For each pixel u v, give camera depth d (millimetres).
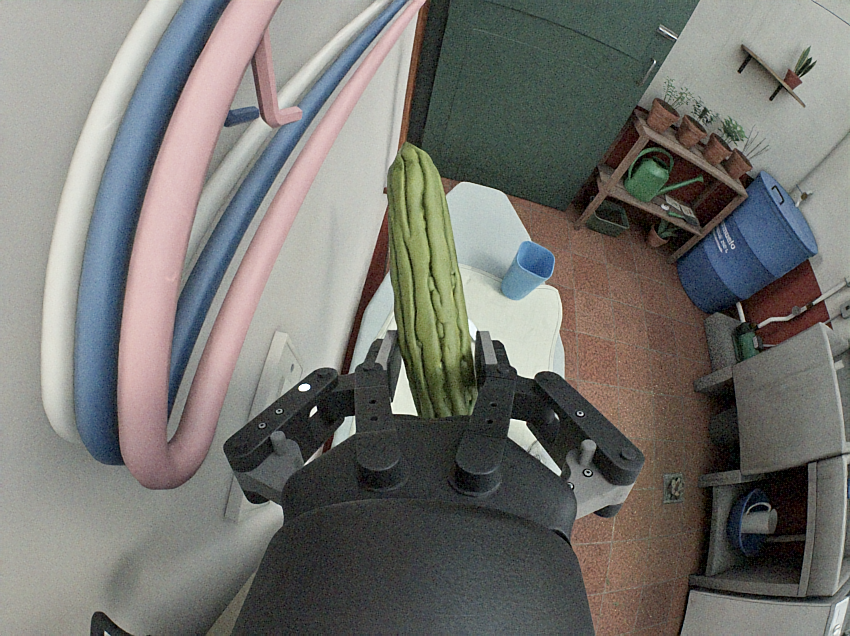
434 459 95
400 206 167
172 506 101
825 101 707
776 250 1196
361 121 292
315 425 136
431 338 157
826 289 1050
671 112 1226
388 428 100
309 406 121
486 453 85
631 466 82
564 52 1125
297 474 89
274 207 78
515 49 1170
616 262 1889
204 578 125
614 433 96
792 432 854
